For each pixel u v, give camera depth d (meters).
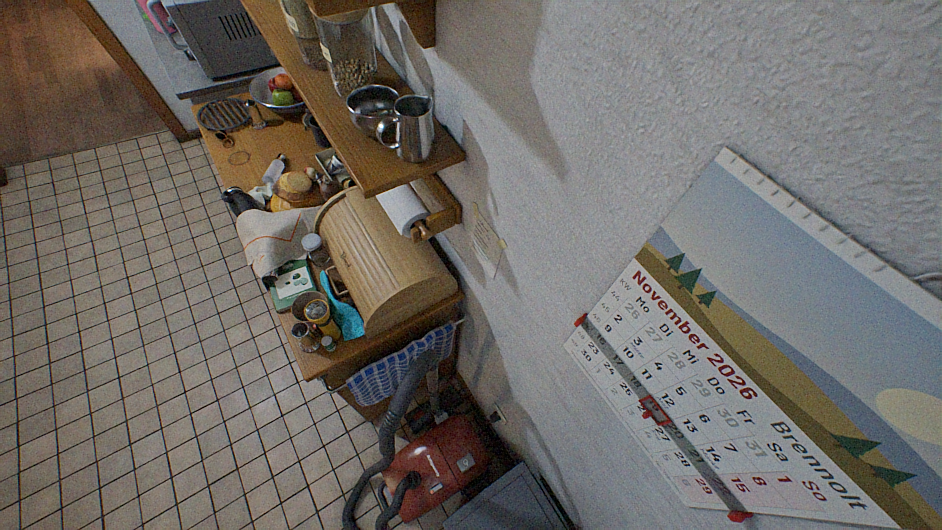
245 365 1.772
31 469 1.517
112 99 2.621
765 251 0.303
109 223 2.113
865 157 0.235
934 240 0.227
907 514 0.306
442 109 0.706
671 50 0.303
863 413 0.297
